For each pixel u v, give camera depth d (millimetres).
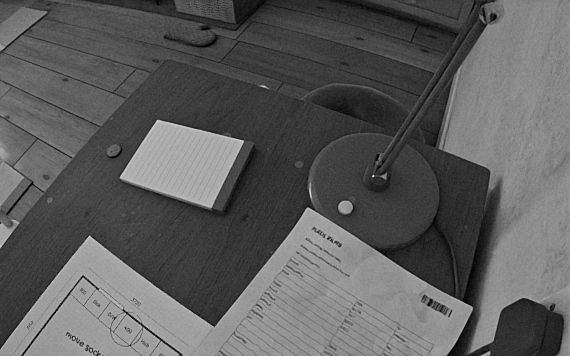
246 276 387
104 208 443
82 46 1945
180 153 473
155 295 377
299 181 451
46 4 2334
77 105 1657
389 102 1295
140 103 544
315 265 389
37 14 2240
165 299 374
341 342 342
